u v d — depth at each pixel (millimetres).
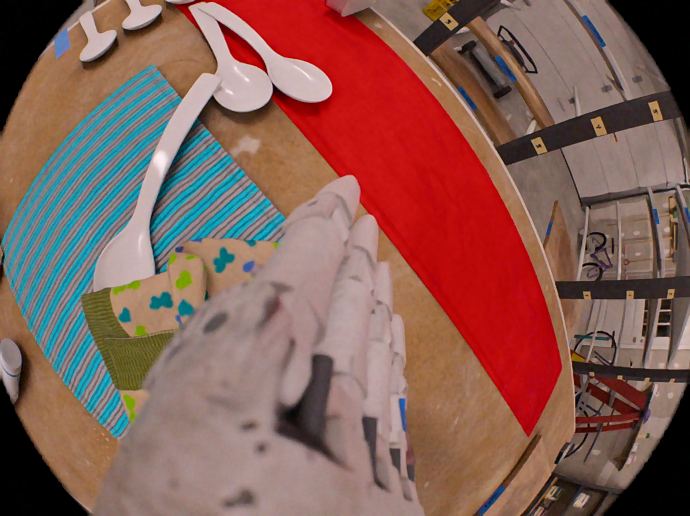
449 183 249
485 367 264
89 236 116
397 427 66
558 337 378
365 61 220
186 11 140
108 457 96
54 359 88
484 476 282
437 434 232
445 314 239
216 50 152
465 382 250
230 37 163
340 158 201
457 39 1574
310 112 193
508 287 286
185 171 149
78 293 109
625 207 1912
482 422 267
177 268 124
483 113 583
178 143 135
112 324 108
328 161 197
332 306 61
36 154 82
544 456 382
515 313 294
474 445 262
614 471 674
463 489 259
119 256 123
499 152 471
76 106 101
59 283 100
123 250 125
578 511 642
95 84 108
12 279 67
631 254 2116
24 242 79
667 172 978
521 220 314
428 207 235
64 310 100
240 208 165
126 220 130
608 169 1857
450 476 244
